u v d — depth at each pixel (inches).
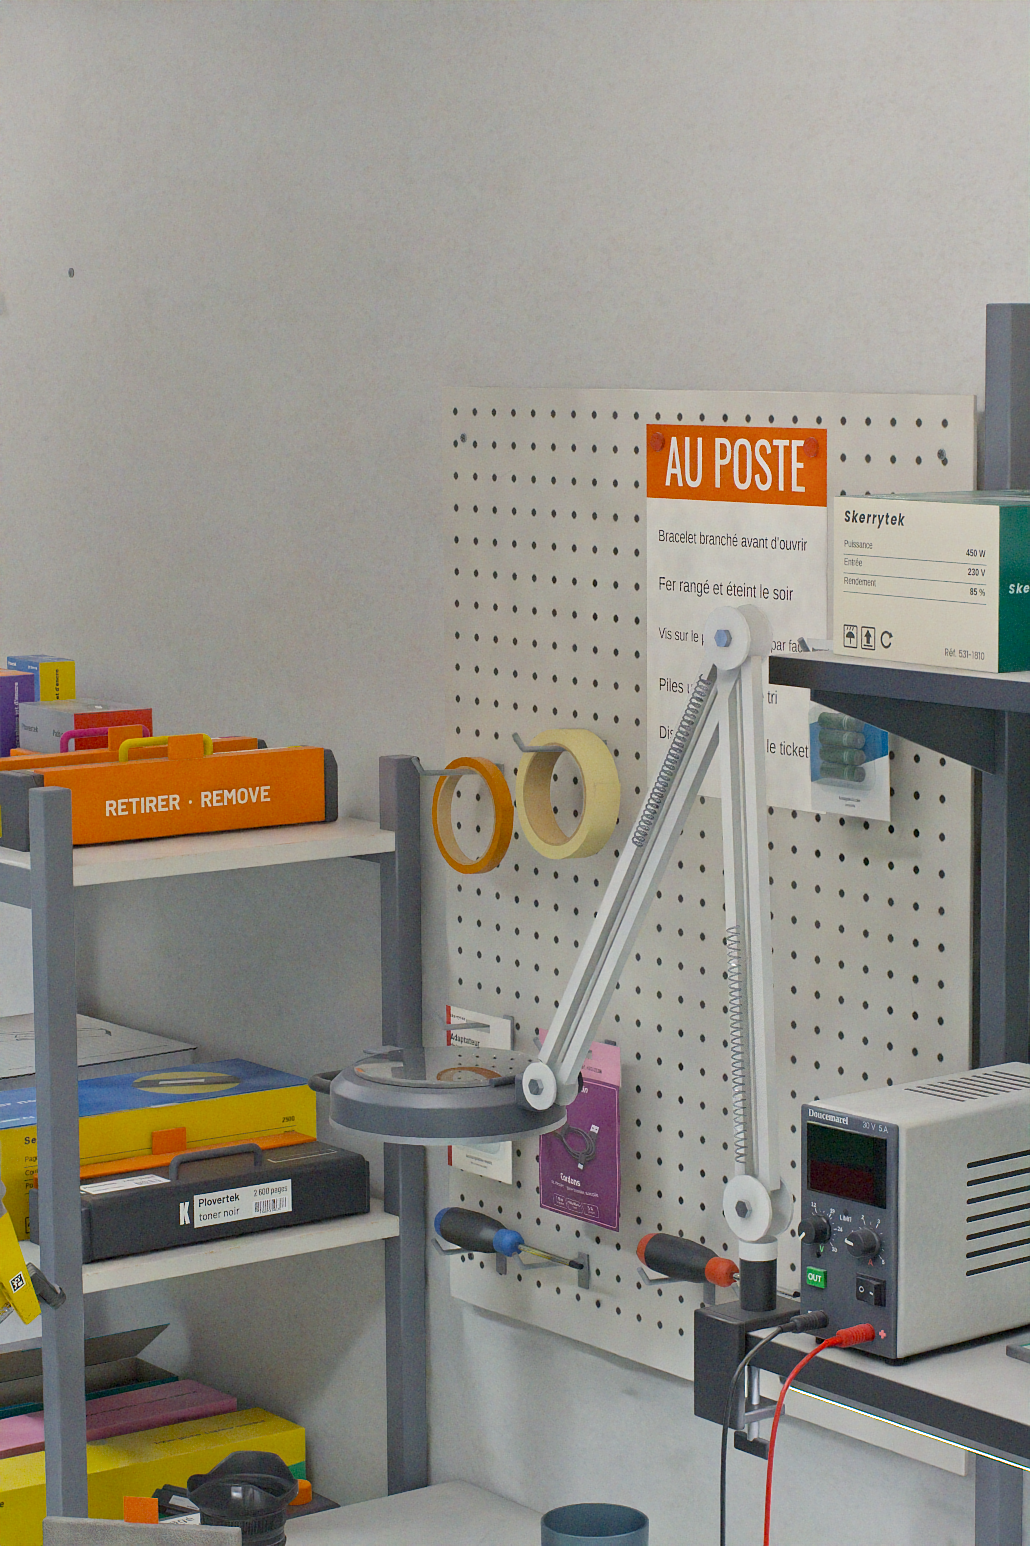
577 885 110.78
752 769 89.79
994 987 95.98
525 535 111.50
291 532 123.30
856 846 100.50
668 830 92.28
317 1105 124.80
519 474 111.50
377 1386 123.19
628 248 107.66
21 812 113.04
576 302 109.85
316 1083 102.10
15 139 136.23
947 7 96.17
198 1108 119.34
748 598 103.30
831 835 101.29
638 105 106.77
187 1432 124.84
